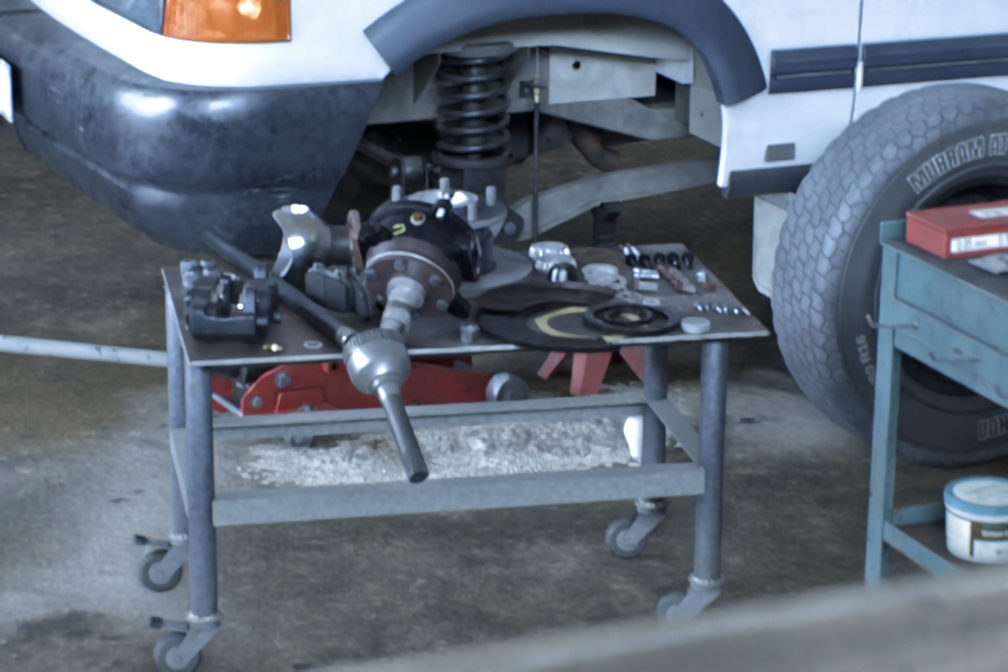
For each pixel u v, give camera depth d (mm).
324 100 4686
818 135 5155
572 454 5142
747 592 4494
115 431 5248
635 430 5106
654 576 4558
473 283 4273
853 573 4580
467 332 4006
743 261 6493
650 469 4207
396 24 4711
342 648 4256
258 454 5125
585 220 6855
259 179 4681
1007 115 4881
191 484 4043
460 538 4718
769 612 833
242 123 4639
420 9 4719
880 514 3524
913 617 849
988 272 3288
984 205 3449
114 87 4717
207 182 4668
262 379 5117
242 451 5144
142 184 4750
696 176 5530
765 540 4723
